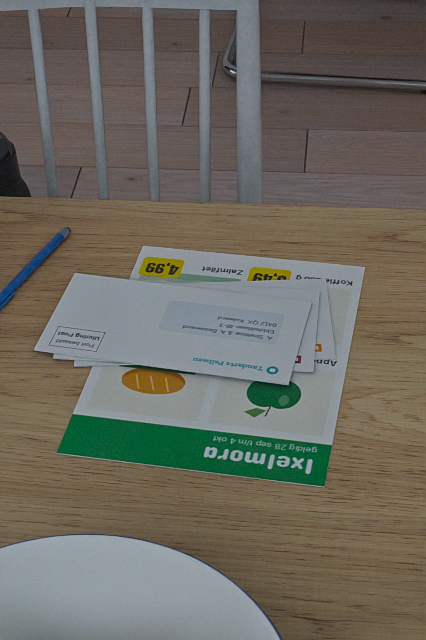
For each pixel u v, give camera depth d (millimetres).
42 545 810
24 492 966
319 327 1104
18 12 3327
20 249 1212
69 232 1223
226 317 1114
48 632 815
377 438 1000
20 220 1250
